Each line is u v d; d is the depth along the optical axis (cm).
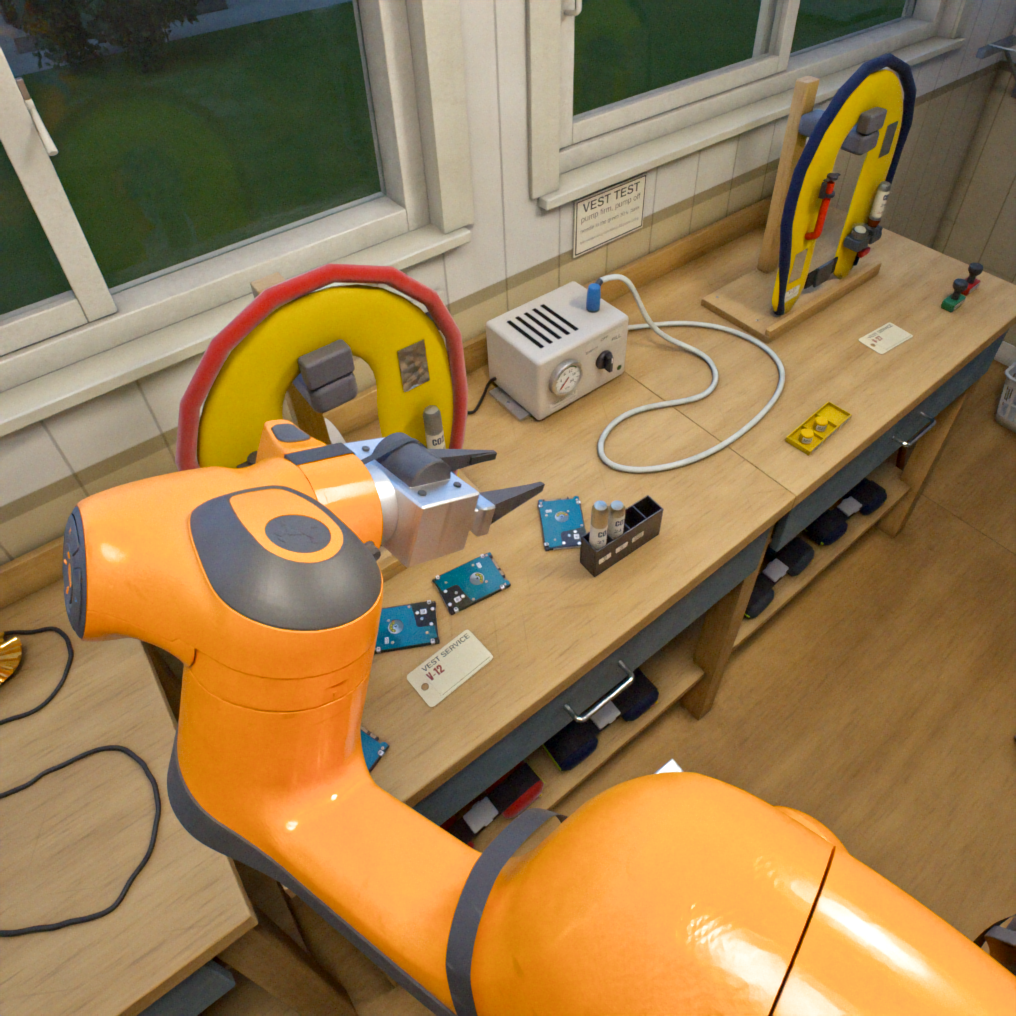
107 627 35.0
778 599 177.6
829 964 19.8
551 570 110.5
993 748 168.2
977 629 191.9
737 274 170.5
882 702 178.2
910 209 247.6
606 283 159.1
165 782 88.2
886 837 155.2
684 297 164.1
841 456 125.9
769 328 148.9
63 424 101.2
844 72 183.0
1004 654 186.1
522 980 23.5
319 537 36.1
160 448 113.2
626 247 160.1
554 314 135.3
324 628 32.9
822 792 163.0
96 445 106.1
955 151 246.9
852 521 194.6
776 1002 19.9
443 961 27.7
